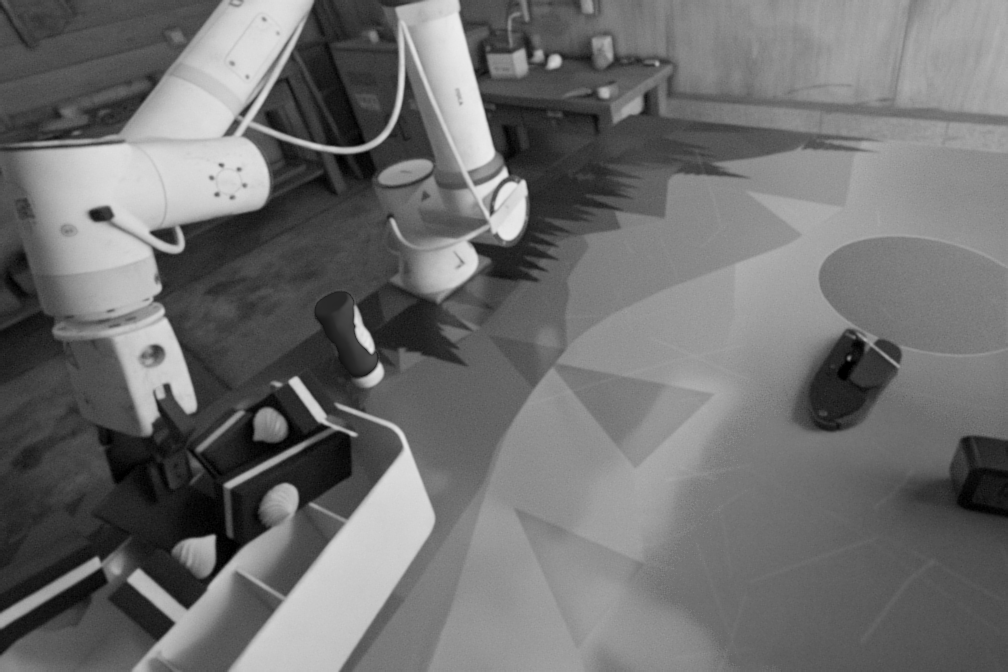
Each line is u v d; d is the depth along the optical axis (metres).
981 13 1.587
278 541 0.539
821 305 0.825
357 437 0.587
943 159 1.137
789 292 0.861
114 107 2.800
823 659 0.463
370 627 0.539
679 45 2.206
